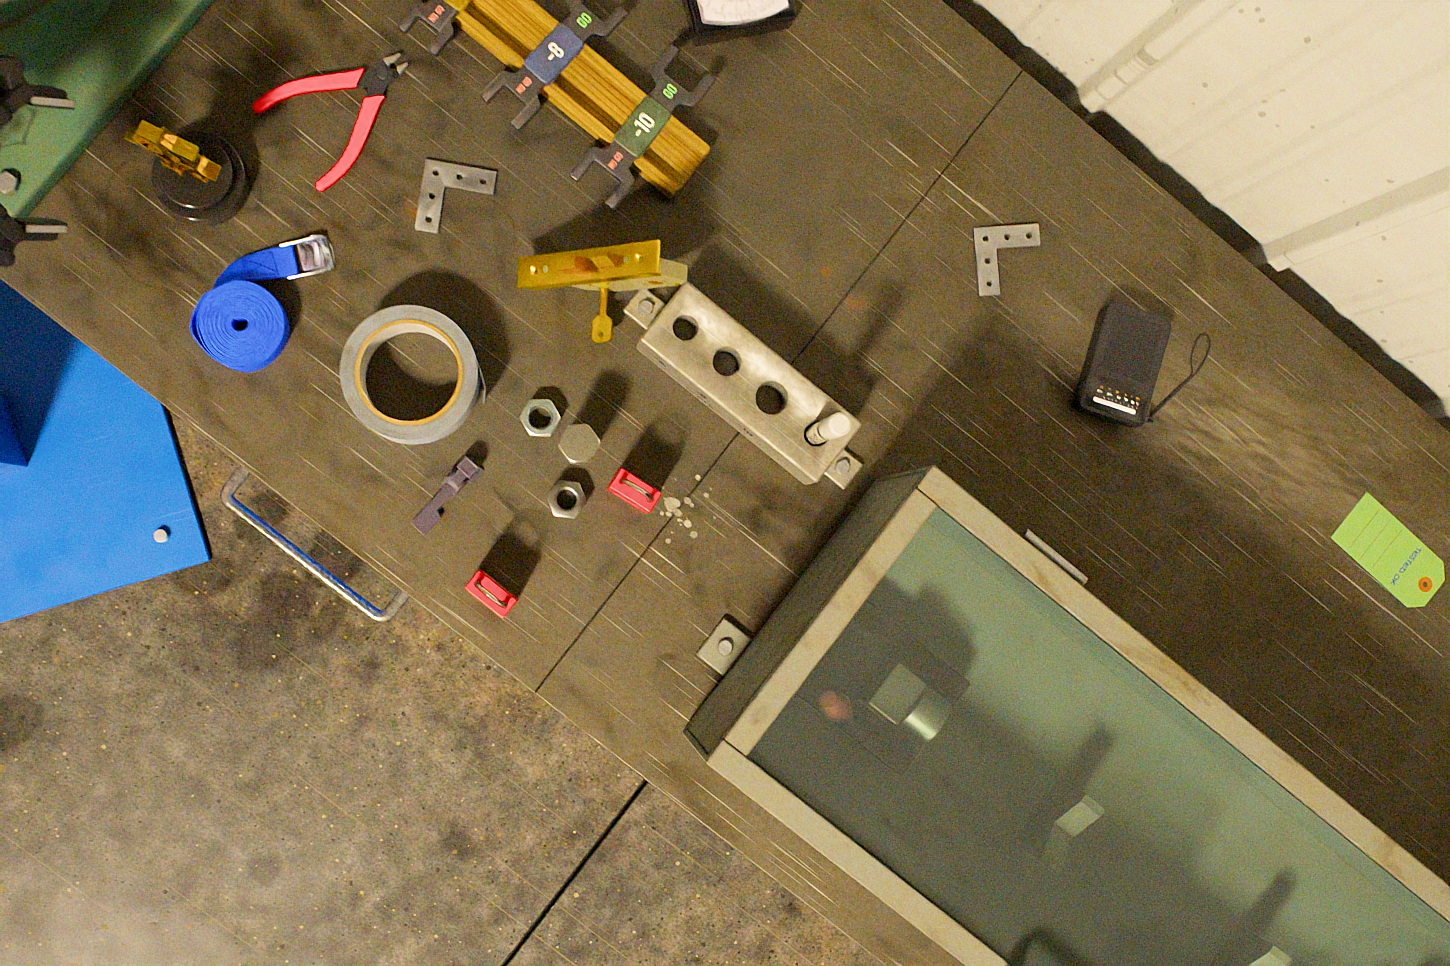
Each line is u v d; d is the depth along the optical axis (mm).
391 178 1277
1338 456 1383
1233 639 1365
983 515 1142
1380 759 1380
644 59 1309
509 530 1282
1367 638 1382
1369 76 1104
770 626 1272
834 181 1328
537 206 1293
